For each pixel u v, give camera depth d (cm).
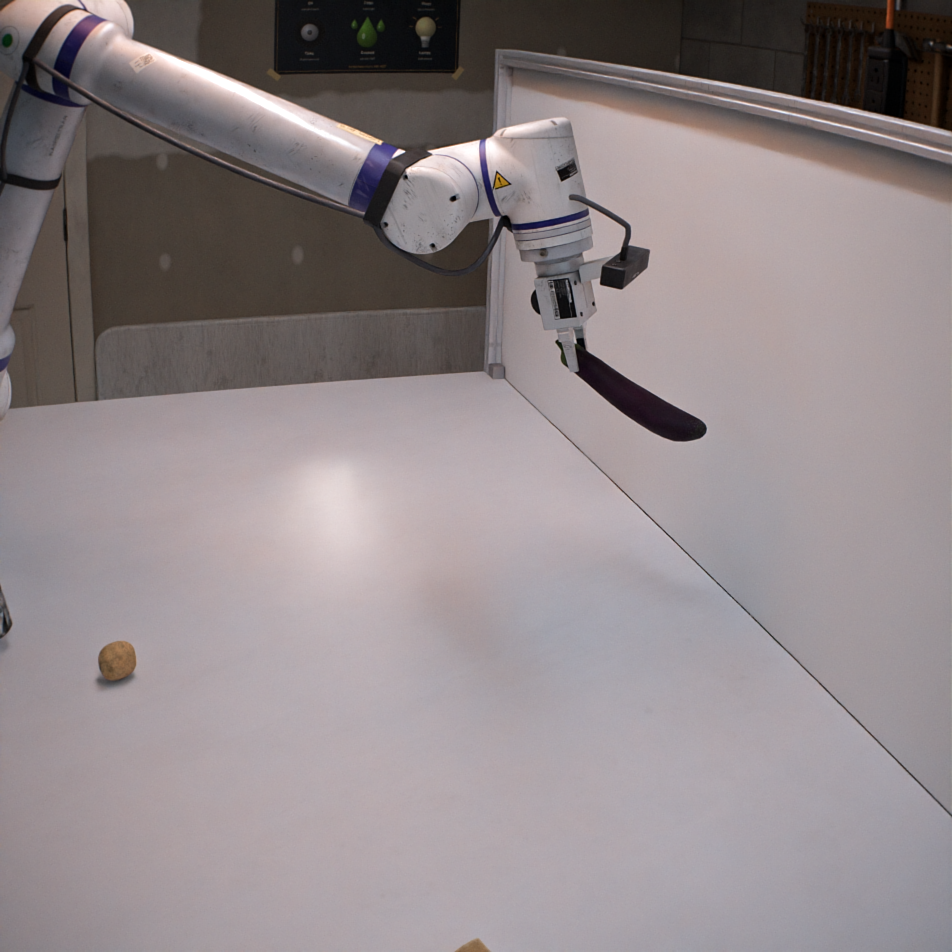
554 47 345.2
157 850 111.1
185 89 129.4
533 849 114.7
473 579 168.3
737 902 107.5
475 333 367.9
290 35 321.9
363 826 117.0
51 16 127.5
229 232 339.9
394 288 361.3
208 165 330.3
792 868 112.0
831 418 137.8
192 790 120.6
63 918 100.4
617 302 194.6
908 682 126.4
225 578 165.4
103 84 130.0
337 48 327.3
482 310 366.8
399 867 111.4
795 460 146.6
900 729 128.3
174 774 123.0
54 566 166.1
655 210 177.5
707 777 126.4
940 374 116.9
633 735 133.8
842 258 131.9
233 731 131.2
